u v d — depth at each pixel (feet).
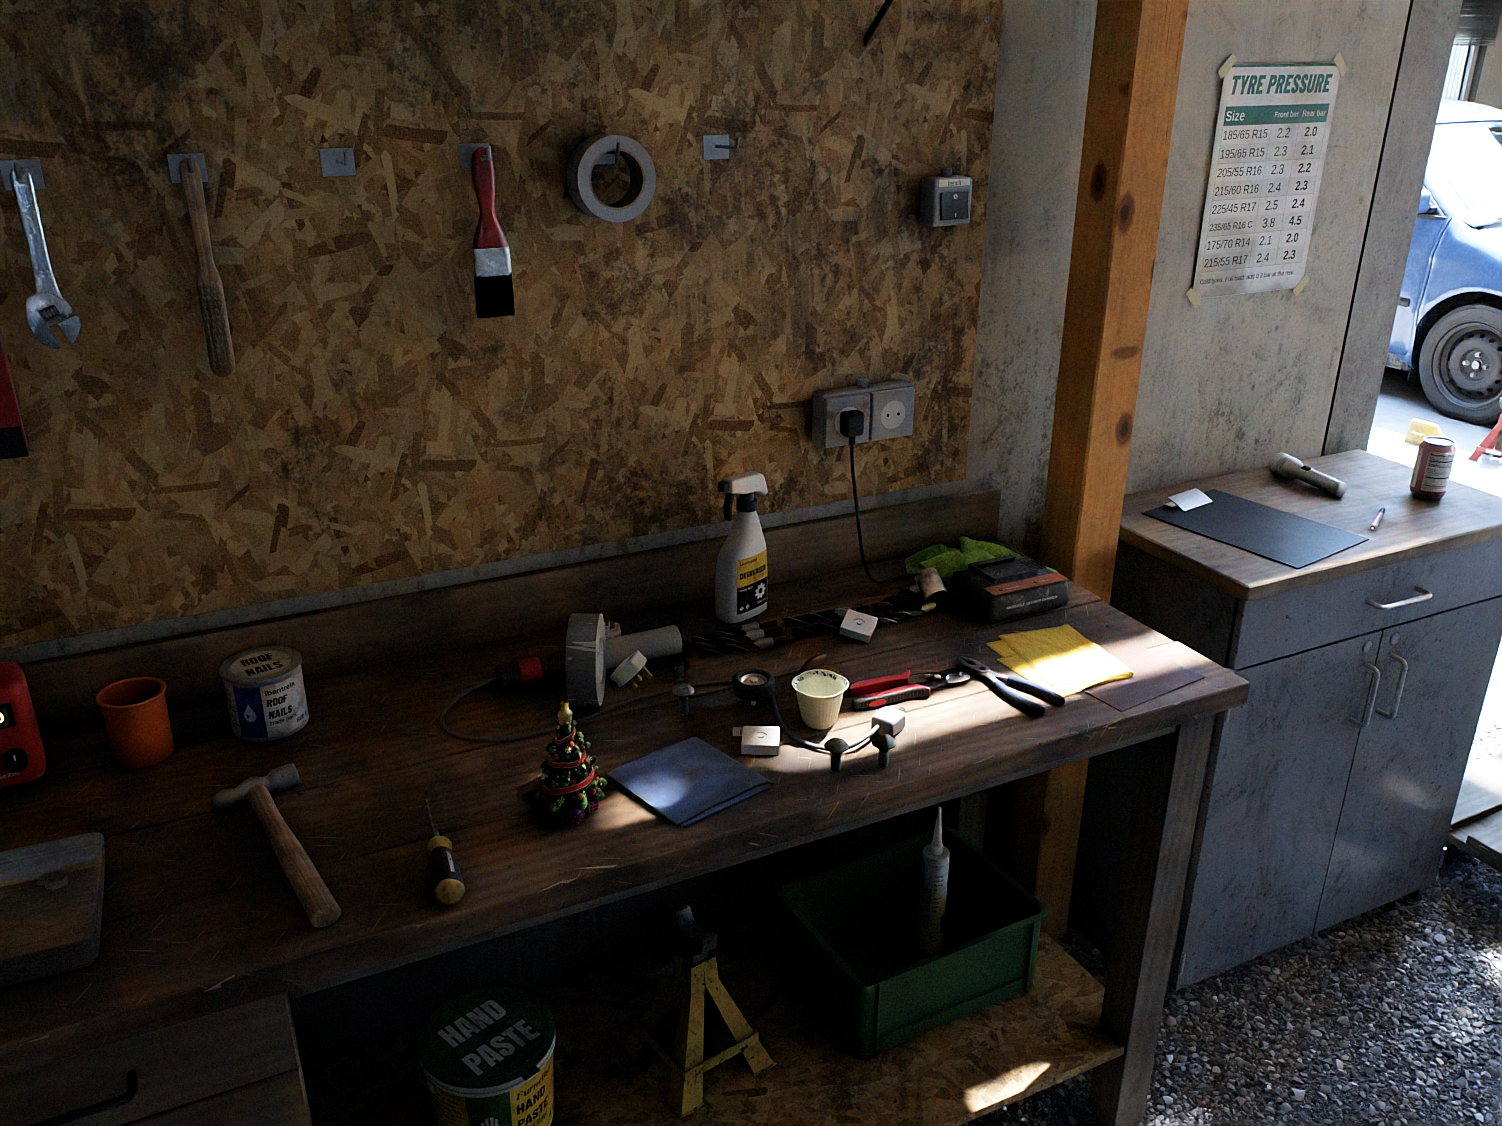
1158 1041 7.835
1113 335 6.788
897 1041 6.898
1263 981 8.340
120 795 5.110
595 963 7.622
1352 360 8.722
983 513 7.584
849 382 6.825
